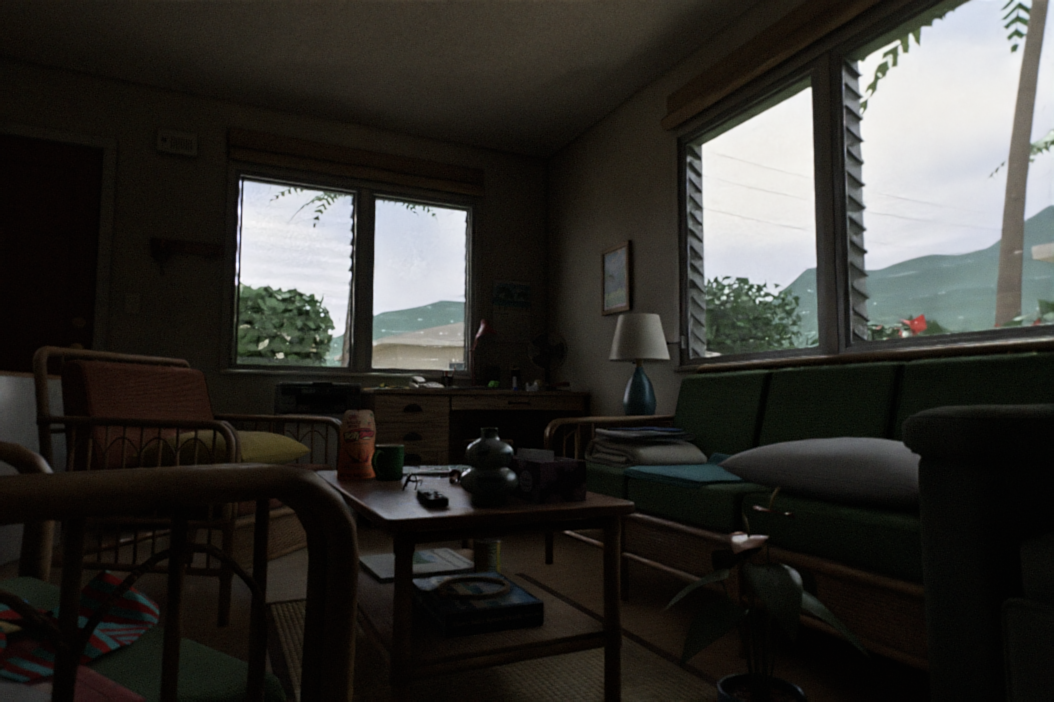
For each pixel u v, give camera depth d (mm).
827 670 1677
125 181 3710
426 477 1942
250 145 3958
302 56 3472
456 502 1439
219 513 2071
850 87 2546
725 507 1840
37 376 2204
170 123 3827
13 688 549
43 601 795
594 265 4179
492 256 4605
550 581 2490
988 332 2056
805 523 1594
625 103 3935
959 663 1014
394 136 4376
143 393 2451
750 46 2959
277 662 1695
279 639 1859
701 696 1506
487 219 4611
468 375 4467
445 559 2022
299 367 4024
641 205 3739
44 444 2177
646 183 3704
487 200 4622
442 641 1367
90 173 3646
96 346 3579
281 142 4033
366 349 4194
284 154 4004
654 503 2133
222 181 3916
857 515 1482
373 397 3621
